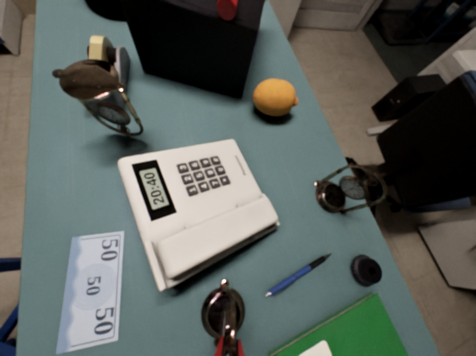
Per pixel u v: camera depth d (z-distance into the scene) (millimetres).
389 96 1654
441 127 762
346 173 426
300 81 501
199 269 256
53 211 302
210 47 345
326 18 2043
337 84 1874
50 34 415
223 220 258
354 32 2241
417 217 1500
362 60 2081
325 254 354
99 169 336
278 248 343
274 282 322
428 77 1557
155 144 370
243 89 417
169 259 219
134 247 304
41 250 282
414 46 2367
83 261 285
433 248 1361
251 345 287
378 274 334
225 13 290
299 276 324
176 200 282
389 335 312
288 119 450
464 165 700
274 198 375
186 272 247
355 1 1949
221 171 332
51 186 313
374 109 1802
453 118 722
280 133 432
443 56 1579
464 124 692
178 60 380
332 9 1981
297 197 384
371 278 330
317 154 430
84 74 246
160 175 287
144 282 290
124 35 451
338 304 328
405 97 1542
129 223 315
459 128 707
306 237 359
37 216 296
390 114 1684
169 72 411
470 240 1164
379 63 2116
